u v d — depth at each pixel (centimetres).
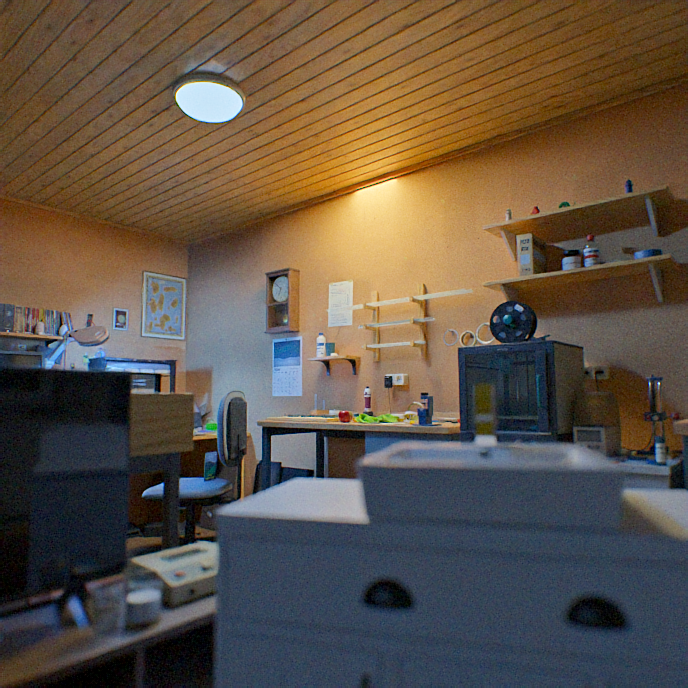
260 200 383.8
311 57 222.7
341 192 363.2
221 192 368.1
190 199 380.5
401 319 327.5
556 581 86.3
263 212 408.4
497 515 88.7
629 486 186.6
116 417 137.6
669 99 240.7
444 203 313.6
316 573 97.2
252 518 101.4
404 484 92.9
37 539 121.3
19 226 377.0
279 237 404.8
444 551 91.6
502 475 88.5
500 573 88.7
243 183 353.1
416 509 92.3
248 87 243.9
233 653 100.1
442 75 235.9
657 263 224.6
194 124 276.4
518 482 87.8
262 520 100.8
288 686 97.2
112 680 121.3
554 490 86.3
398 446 126.6
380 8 194.6
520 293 280.0
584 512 85.0
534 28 205.5
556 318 267.0
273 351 399.4
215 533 397.2
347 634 94.7
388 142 297.9
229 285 440.3
